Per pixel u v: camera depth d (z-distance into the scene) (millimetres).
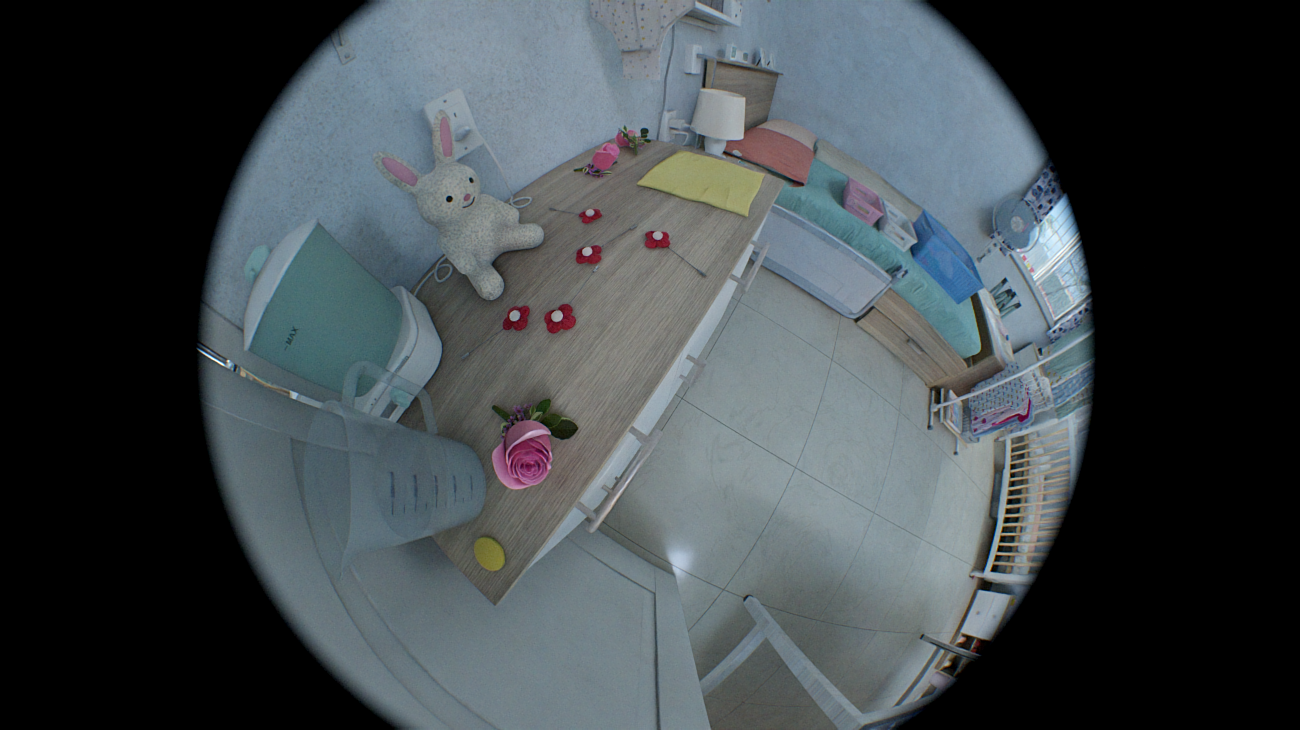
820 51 609
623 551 713
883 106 662
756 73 754
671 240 332
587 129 457
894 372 1001
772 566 689
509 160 362
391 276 280
